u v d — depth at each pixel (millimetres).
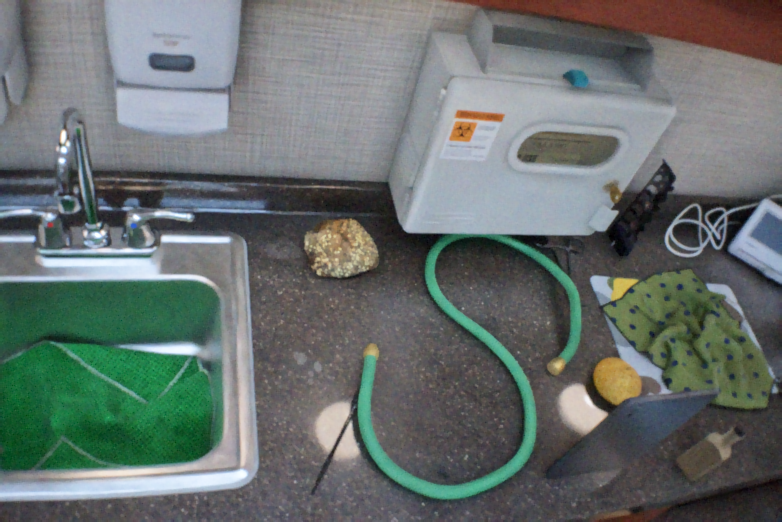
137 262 815
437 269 954
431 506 709
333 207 966
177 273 828
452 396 812
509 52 786
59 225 755
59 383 835
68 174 602
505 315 927
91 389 830
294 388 763
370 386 757
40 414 796
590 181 886
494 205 885
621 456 759
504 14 738
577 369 894
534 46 808
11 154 783
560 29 750
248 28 724
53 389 821
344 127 870
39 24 654
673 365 915
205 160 867
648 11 446
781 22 474
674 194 1150
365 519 681
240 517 650
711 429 882
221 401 737
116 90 660
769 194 1218
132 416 814
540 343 908
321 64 783
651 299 1017
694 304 1038
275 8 711
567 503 752
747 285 1122
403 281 921
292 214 955
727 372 955
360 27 753
